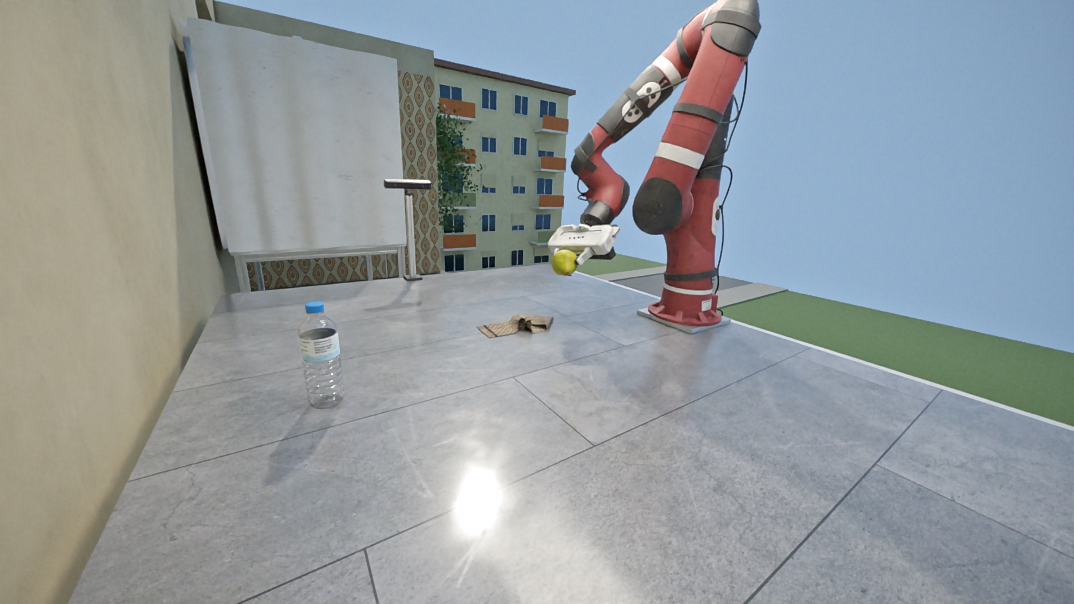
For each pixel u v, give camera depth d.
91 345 0.527
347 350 0.833
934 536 0.417
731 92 0.784
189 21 1.419
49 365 0.429
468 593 0.344
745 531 0.418
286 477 0.470
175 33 1.465
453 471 0.492
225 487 0.450
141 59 0.966
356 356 0.806
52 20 0.544
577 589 0.351
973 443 0.584
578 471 0.500
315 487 0.456
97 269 0.577
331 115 1.759
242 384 0.678
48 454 0.403
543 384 0.720
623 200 1.025
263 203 1.696
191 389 0.655
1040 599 0.350
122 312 0.643
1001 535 0.419
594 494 0.463
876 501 0.465
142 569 0.350
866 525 0.429
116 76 0.773
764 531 0.418
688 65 0.892
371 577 0.354
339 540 0.390
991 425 0.633
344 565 0.364
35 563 0.358
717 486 0.482
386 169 1.940
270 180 1.686
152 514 0.409
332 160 1.806
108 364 0.567
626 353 0.872
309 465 0.492
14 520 0.342
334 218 1.869
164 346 0.827
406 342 0.887
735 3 0.729
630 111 0.936
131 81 0.863
